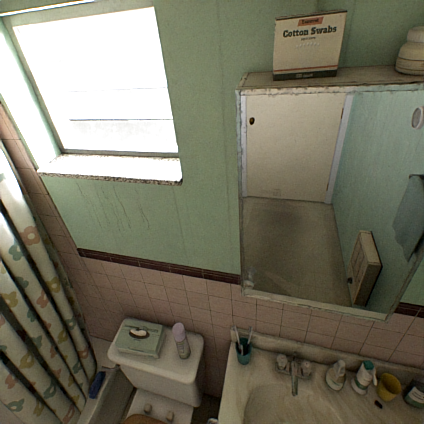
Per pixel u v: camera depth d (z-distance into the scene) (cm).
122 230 103.7
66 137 103.9
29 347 117.5
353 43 50.3
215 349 137.4
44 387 114.5
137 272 116.5
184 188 82.6
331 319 97.2
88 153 101.3
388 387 101.8
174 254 103.0
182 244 98.2
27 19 77.9
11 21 79.7
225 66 59.1
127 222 100.0
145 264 110.5
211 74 60.9
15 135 89.4
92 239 113.3
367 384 98.2
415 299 81.6
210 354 142.5
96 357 166.1
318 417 105.7
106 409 157.6
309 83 47.1
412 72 43.5
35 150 94.2
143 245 105.4
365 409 98.5
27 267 98.7
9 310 104.5
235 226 85.6
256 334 114.7
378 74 46.5
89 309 154.0
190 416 137.5
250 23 53.2
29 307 103.7
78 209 104.1
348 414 97.9
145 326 128.1
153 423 133.2
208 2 53.2
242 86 50.8
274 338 112.5
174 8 55.5
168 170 84.4
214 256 97.0
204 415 169.4
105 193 94.3
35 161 95.2
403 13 46.0
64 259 128.6
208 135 69.9
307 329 104.9
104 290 135.1
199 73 61.5
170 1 54.9
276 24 45.4
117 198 94.0
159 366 120.6
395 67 46.4
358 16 47.9
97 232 109.3
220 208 83.1
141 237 102.8
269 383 108.7
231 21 53.9
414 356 95.8
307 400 107.0
